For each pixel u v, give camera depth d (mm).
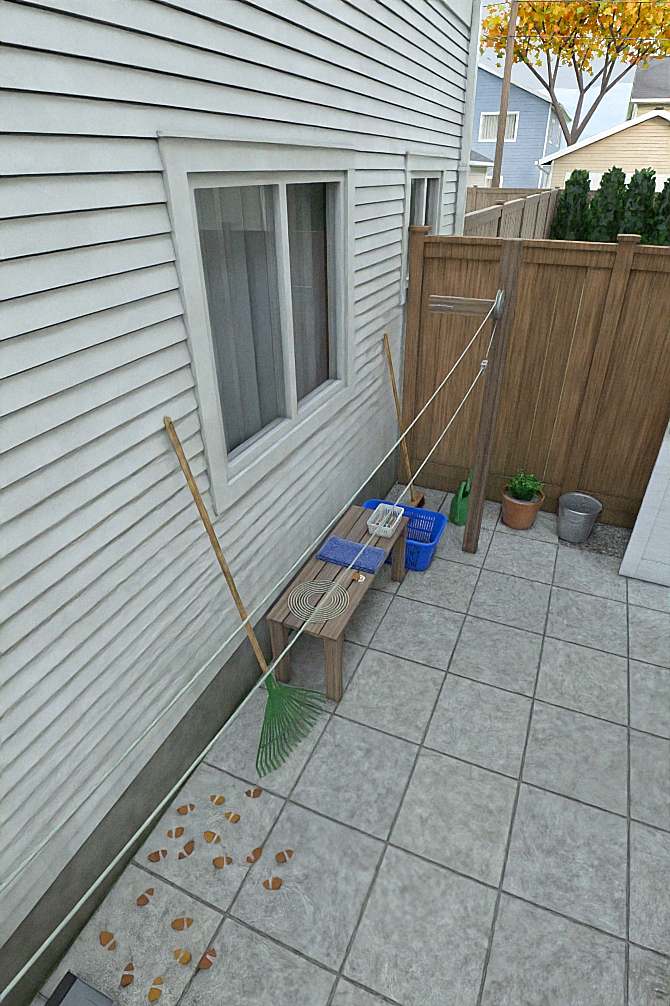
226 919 1820
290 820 2114
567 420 3615
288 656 2624
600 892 1867
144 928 1794
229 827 2092
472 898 1866
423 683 2683
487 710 2541
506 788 2211
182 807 2156
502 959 1707
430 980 1665
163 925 1802
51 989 1640
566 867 1943
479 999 1623
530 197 8671
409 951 1734
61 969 1687
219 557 1919
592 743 2378
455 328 3616
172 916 1826
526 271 3268
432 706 2566
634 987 1626
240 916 1828
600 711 2520
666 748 2344
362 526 3072
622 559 3502
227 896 1882
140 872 1949
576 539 3649
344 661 2811
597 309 3213
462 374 3752
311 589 2619
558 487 3852
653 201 12844
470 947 1739
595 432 3576
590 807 2132
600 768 2274
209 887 1907
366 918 1820
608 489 3729
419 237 3388
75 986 1646
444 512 4010
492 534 3769
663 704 2542
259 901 1868
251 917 1825
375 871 1953
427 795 2194
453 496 4202
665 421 3364
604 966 1679
